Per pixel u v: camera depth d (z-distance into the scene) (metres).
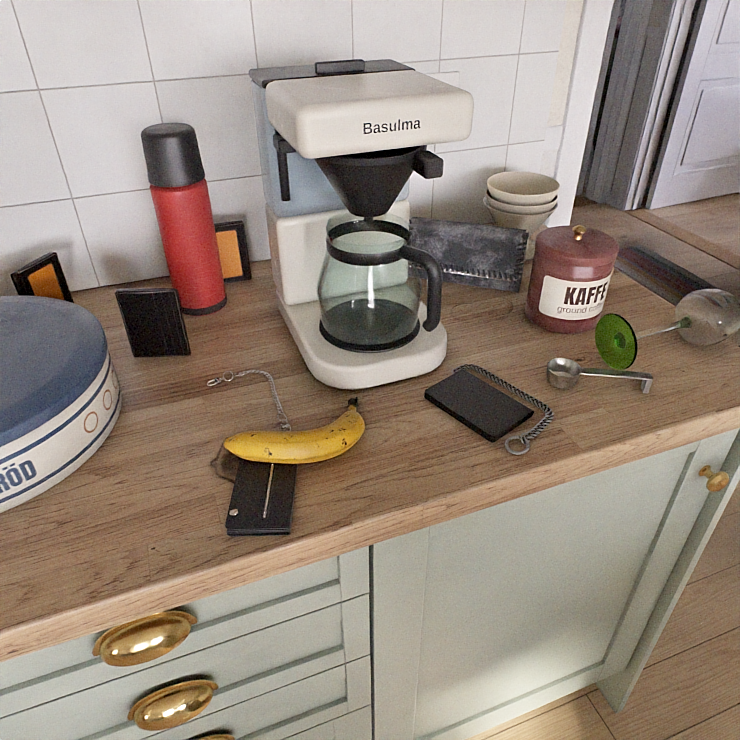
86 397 0.630
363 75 0.676
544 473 0.642
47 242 0.910
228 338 0.847
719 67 3.242
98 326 0.702
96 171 0.880
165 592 0.531
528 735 1.247
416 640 0.827
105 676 0.629
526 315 0.886
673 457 0.802
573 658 1.094
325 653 0.767
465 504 0.621
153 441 0.674
